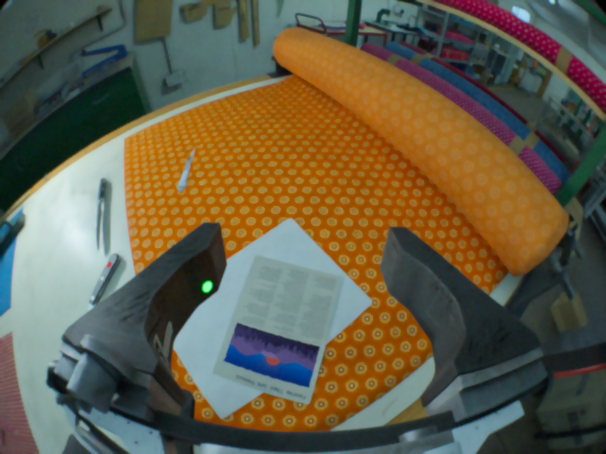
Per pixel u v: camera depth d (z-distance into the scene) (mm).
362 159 568
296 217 473
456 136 343
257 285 398
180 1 1292
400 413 288
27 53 616
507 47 3140
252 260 422
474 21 379
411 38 2753
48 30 611
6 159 818
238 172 535
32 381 224
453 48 2805
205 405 290
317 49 536
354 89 481
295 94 737
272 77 816
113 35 1182
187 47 1718
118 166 560
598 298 1147
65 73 1090
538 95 4660
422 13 2382
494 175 304
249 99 720
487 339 58
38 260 389
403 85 404
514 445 687
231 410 289
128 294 72
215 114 673
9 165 871
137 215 469
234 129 626
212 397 298
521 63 3641
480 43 2773
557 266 263
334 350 346
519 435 721
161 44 1547
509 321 62
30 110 854
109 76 1105
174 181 521
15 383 194
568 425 441
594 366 85
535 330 1122
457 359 55
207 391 302
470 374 50
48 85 1044
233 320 365
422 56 750
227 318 367
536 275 360
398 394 305
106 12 953
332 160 562
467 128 334
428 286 90
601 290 1188
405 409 291
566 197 359
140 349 55
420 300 95
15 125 796
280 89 760
